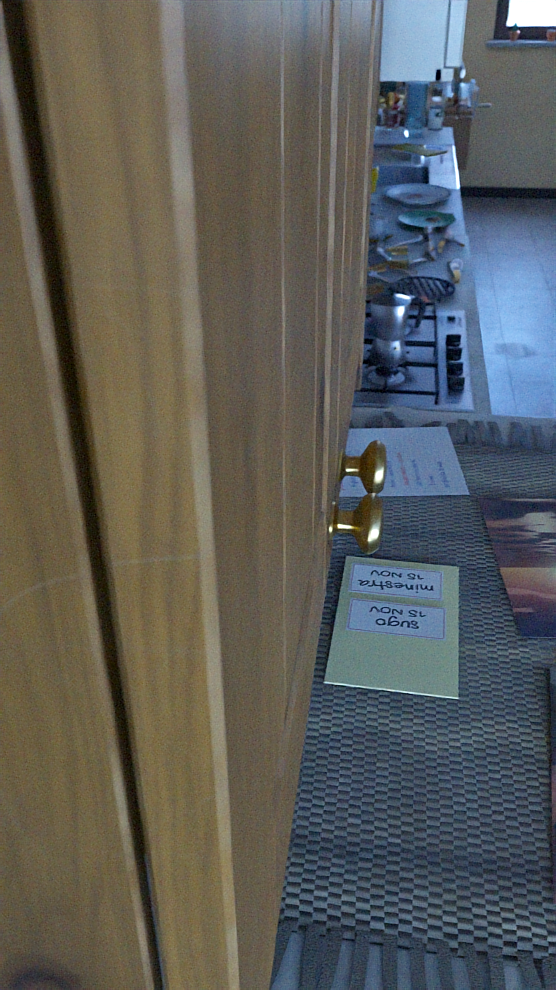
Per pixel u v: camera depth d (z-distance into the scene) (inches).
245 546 7.05
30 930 8.28
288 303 9.50
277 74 7.63
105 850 7.44
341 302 17.38
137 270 4.68
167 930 8.07
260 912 10.01
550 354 171.35
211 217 4.97
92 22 4.07
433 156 157.96
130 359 4.97
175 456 5.28
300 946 15.07
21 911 8.13
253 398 6.94
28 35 4.20
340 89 13.41
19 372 5.05
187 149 4.38
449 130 174.84
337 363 17.25
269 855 10.59
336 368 17.04
